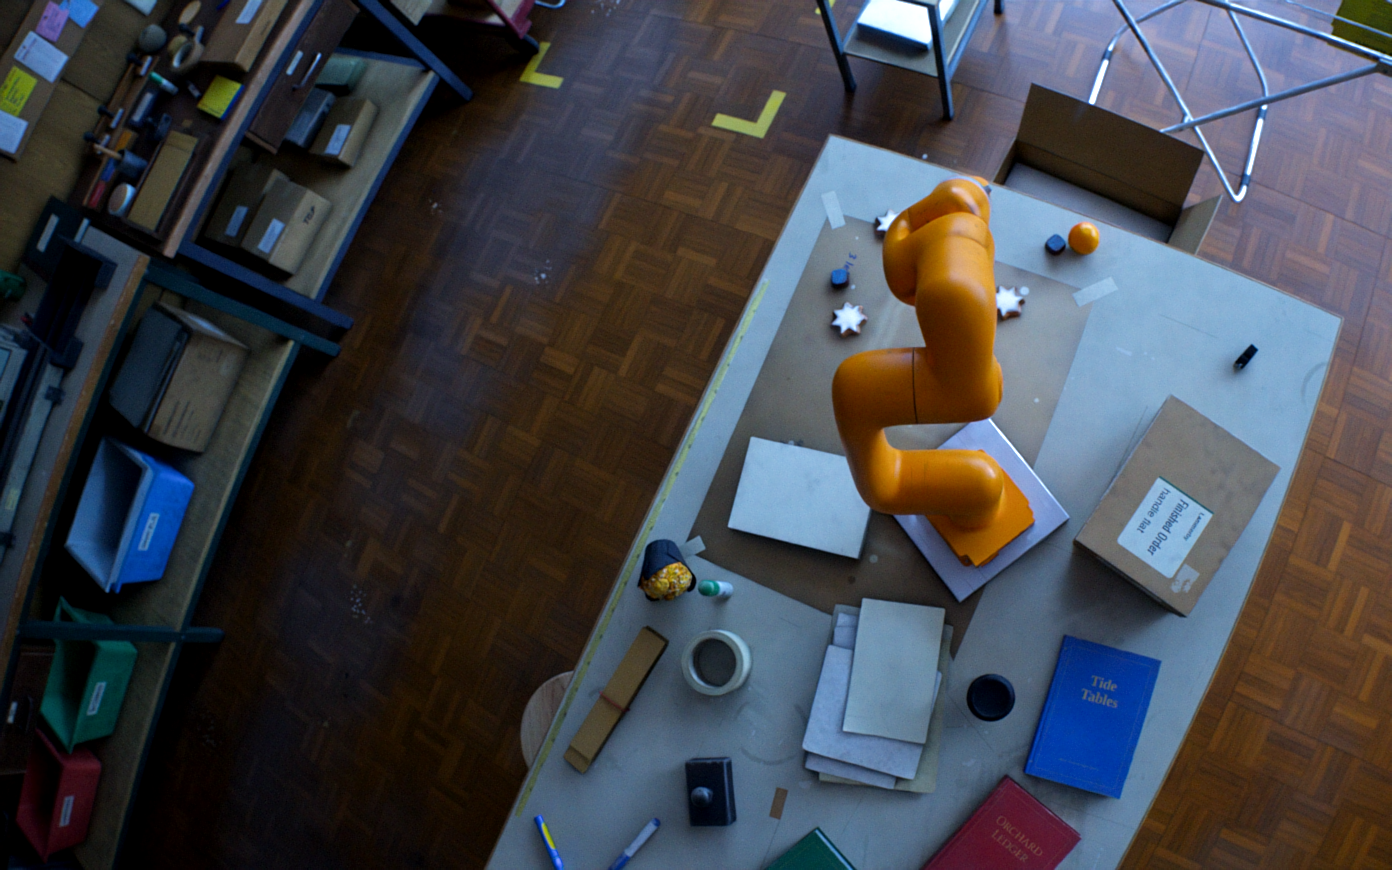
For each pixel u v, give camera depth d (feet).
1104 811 3.705
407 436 8.218
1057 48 6.923
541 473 7.695
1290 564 5.750
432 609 7.816
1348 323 5.855
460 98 8.697
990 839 3.762
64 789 7.534
